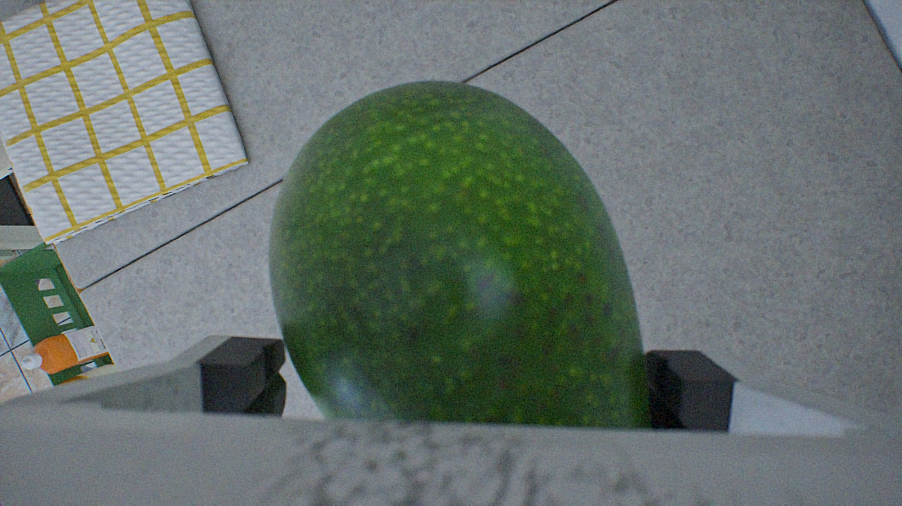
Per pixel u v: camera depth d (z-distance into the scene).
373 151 0.073
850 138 0.295
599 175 0.303
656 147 0.301
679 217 0.301
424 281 0.065
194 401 0.080
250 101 0.315
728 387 0.079
